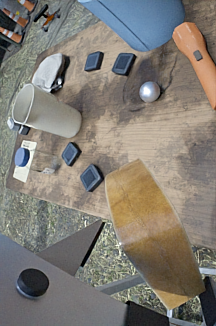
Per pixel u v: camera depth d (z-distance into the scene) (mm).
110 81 579
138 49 521
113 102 556
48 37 2862
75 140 627
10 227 2476
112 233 1523
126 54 535
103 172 530
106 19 434
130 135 498
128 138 500
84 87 649
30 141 800
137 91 510
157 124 457
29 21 3556
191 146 399
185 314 1088
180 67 447
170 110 443
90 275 1576
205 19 425
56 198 631
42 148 736
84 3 398
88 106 619
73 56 726
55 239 1905
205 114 394
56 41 2670
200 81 383
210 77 359
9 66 3642
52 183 659
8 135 3007
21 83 3092
